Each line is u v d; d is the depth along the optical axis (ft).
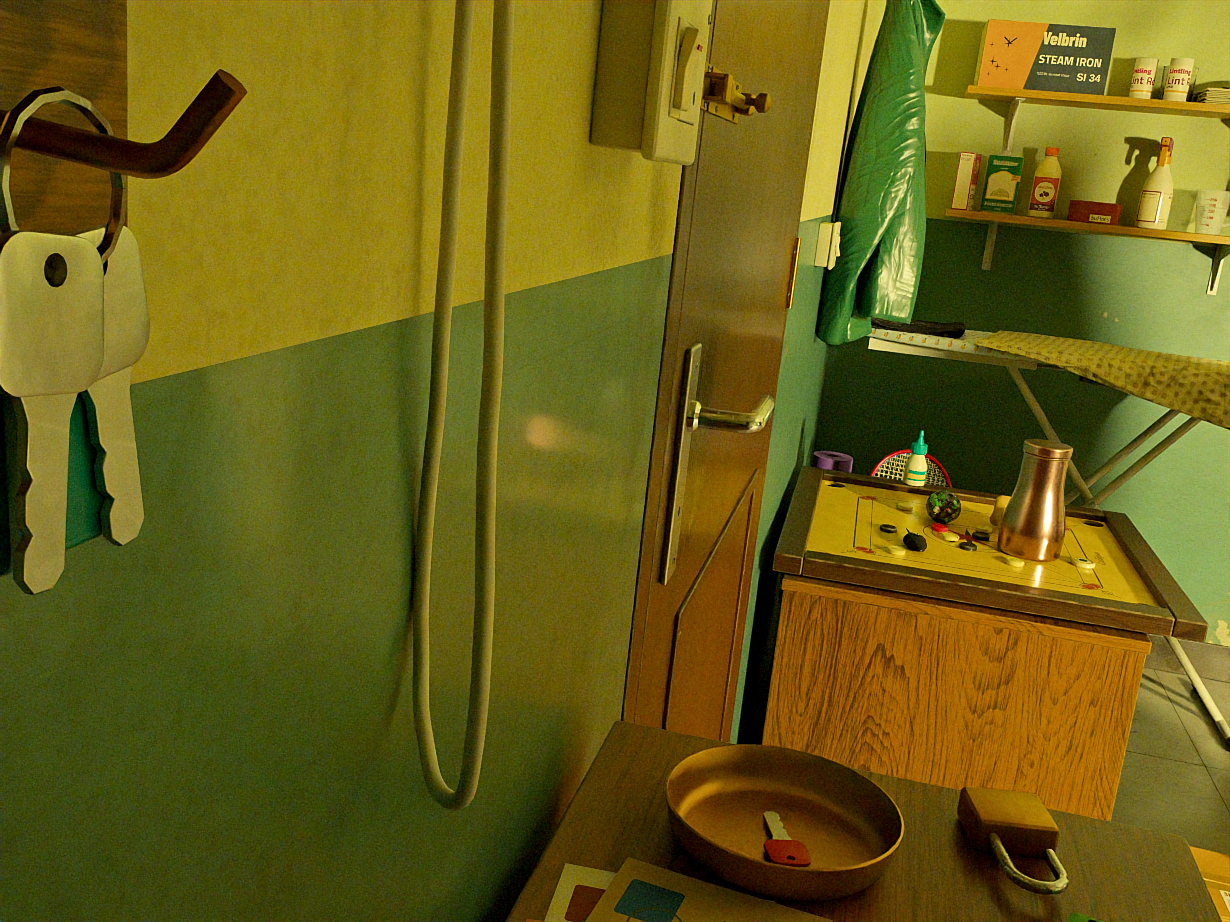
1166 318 10.325
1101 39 9.576
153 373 0.815
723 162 3.094
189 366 0.855
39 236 0.531
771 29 3.617
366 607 1.239
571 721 2.327
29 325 0.531
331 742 1.204
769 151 4.047
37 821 0.769
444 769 1.581
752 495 5.344
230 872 1.036
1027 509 6.858
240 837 1.044
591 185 1.864
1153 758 9.121
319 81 0.977
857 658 6.545
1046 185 10.028
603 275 2.030
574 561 2.142
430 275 1.272
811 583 6.513
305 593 1.094
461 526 1.497
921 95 7.904
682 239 2.680
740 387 4.278
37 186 0.634
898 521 7.432
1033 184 10.107
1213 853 6.838
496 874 1.936
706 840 1.935
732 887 1.962
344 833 1.275
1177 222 10.152
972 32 10.215
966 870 2.086
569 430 1.962
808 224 6.316
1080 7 9.990
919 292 10.751
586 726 2.481
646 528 2.793
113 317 0.602
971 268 10.606
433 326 1.252
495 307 1.056
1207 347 10.298
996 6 10.132
